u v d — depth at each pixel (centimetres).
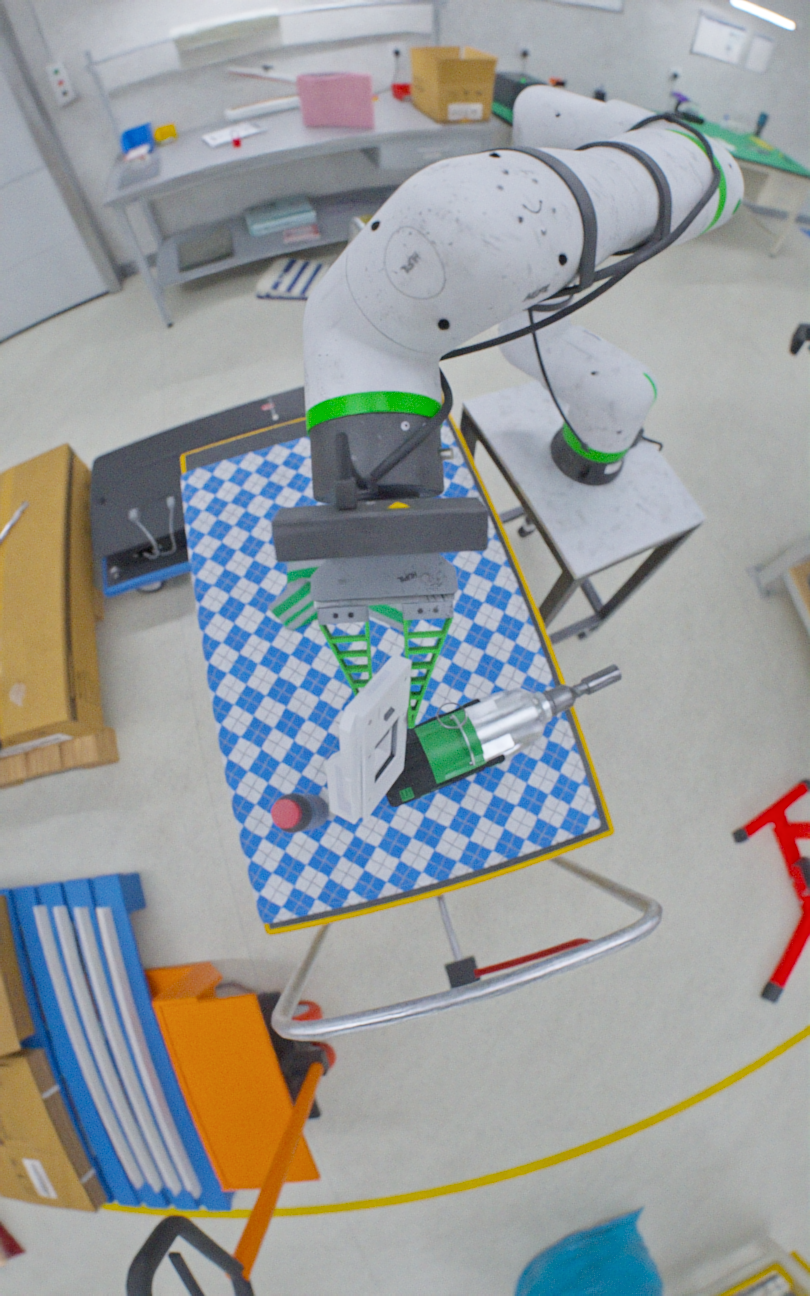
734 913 128.6
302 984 65.2
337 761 35.5
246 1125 83.4
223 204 225.9
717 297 221.8
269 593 83.9
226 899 140.7
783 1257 62.3
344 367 31.7
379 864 69.6
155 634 169.5
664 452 184.4
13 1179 84.1
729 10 112.1
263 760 75.2
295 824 56.5
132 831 148.1
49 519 146.0
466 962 109.0
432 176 19.4
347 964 133.2
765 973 120.1
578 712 153.8
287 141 153.6
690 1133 103.0
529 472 93.0
